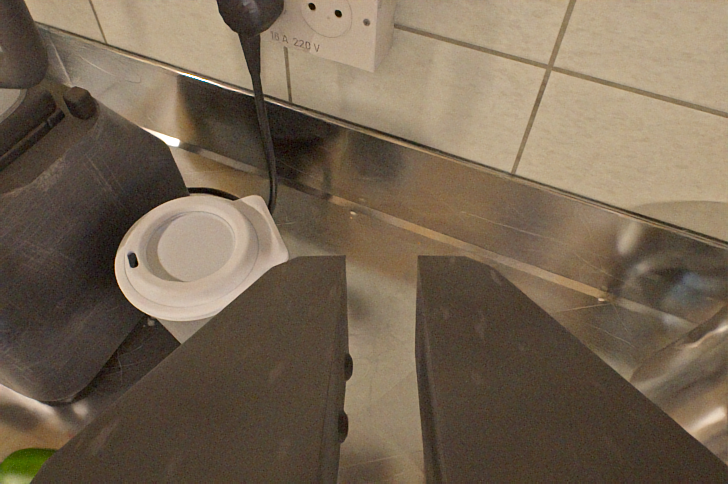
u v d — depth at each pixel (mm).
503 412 75
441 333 92
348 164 513
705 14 306
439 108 429
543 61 365
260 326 95
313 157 526
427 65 405
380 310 485
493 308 99
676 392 332
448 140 449
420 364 109
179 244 376
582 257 475
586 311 489
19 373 378
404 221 539
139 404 78
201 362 87
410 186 500
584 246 465
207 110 541
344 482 399
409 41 396
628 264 459
